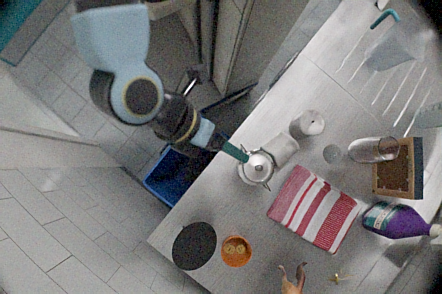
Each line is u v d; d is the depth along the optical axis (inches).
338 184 24.67
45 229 18.83
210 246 20.41
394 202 22.58
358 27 25.76
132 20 8.04
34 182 23.43
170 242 23.78
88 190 32.10
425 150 25.27
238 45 29.51
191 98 54.00
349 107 25.16
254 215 24.20
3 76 58.91
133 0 8.13
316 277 24.07
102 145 59.08
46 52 59.84
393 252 23.17
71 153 40.57
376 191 23.98
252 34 27.98
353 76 25.21
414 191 18.81
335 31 25.61
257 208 24.25
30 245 15.97
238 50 31.09
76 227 22.64
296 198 24.04
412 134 25.30
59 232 19.97
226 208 24.15
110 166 51.71
